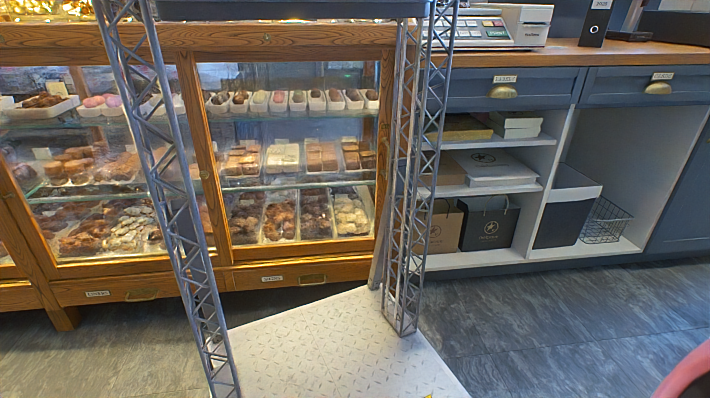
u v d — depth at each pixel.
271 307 1.414
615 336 1.307
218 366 0.966
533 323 1.356
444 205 1.550
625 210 1.633
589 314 1.398
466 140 1.247
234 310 1.399
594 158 1.792
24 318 1.355
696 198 1.453
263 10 0.515
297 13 0.536
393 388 0.932
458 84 1.091
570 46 1.263
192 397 1.094
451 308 1.418
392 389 0.929
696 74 1.177
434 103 1.101
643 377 1.166
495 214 1.470
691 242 1.563
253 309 1.404
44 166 1.171
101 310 1.393
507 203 1.451
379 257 1.130
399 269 0.976
